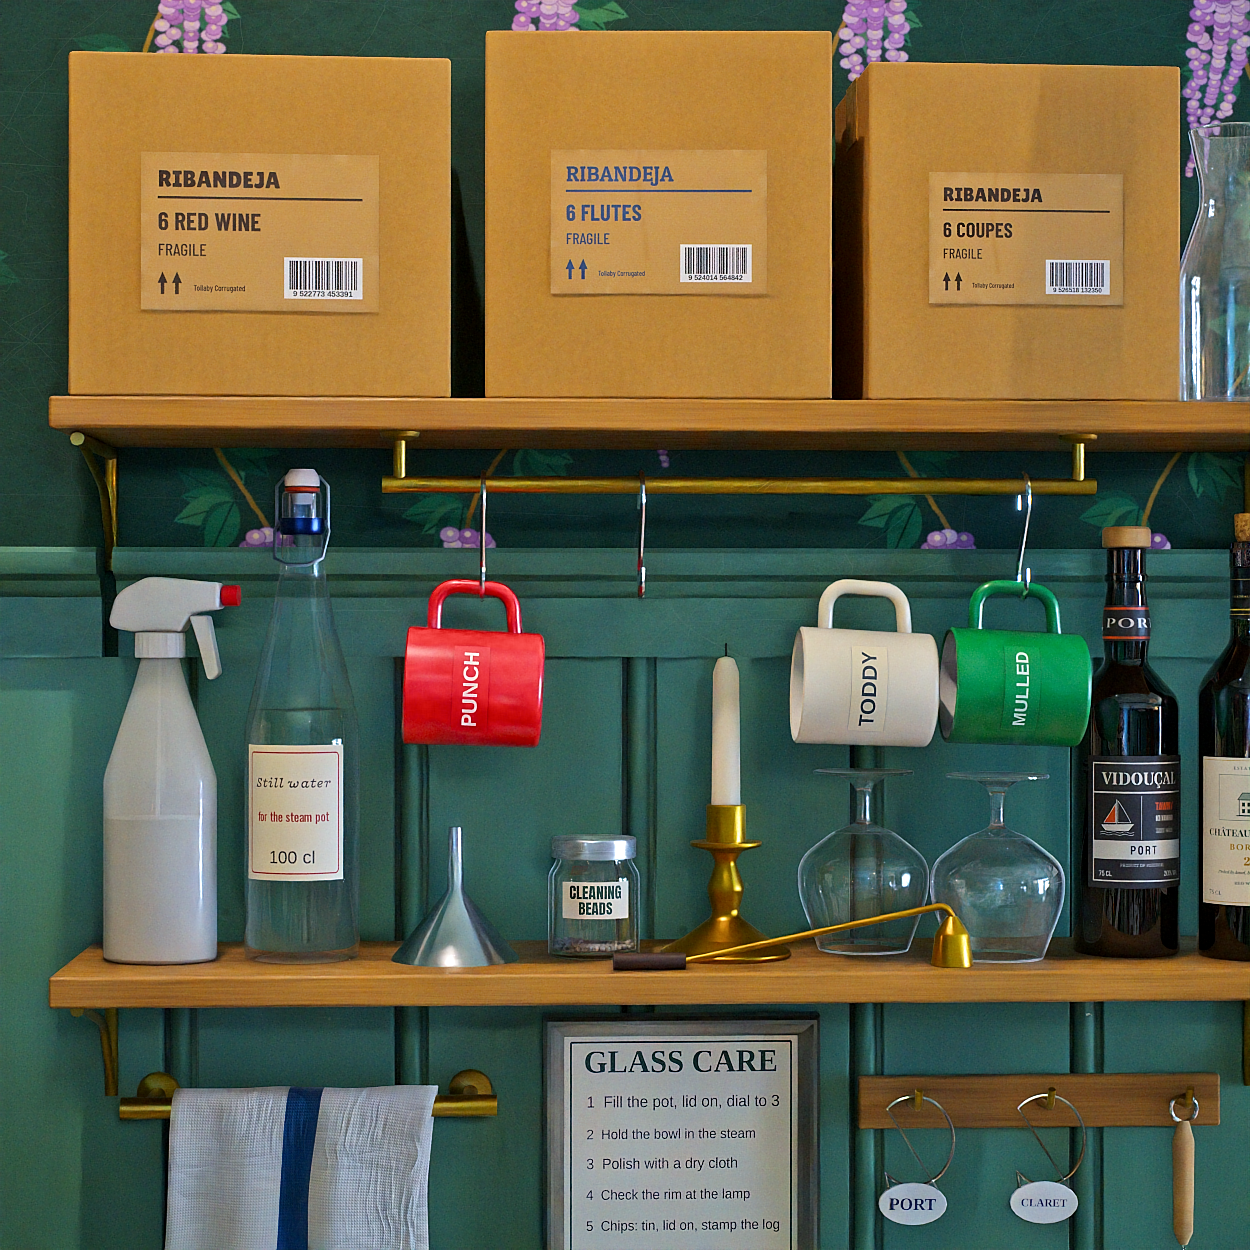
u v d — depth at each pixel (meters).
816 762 2.011
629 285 1.808
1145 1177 2.025
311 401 1.790
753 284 1.808
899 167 1.817
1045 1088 2.006
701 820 2.006
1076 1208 1.984
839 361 1.959
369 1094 1.921
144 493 1.982
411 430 1.804
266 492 1.987
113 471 1.971
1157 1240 2.025
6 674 1.978
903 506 2.013
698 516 2.005
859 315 1.861
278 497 1.988
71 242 1.784
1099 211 1.825
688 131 1.808
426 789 2.001
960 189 1.818
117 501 1.974
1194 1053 2.027
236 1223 1.911
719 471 2.006
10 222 1.977
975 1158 2.018
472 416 1.796
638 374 1.810
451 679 1.783
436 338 1.806
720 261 1.808
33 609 1.966
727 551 1.963
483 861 1.997
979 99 1.820
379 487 1.992
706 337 1.809
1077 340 1.825
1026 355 1.823
